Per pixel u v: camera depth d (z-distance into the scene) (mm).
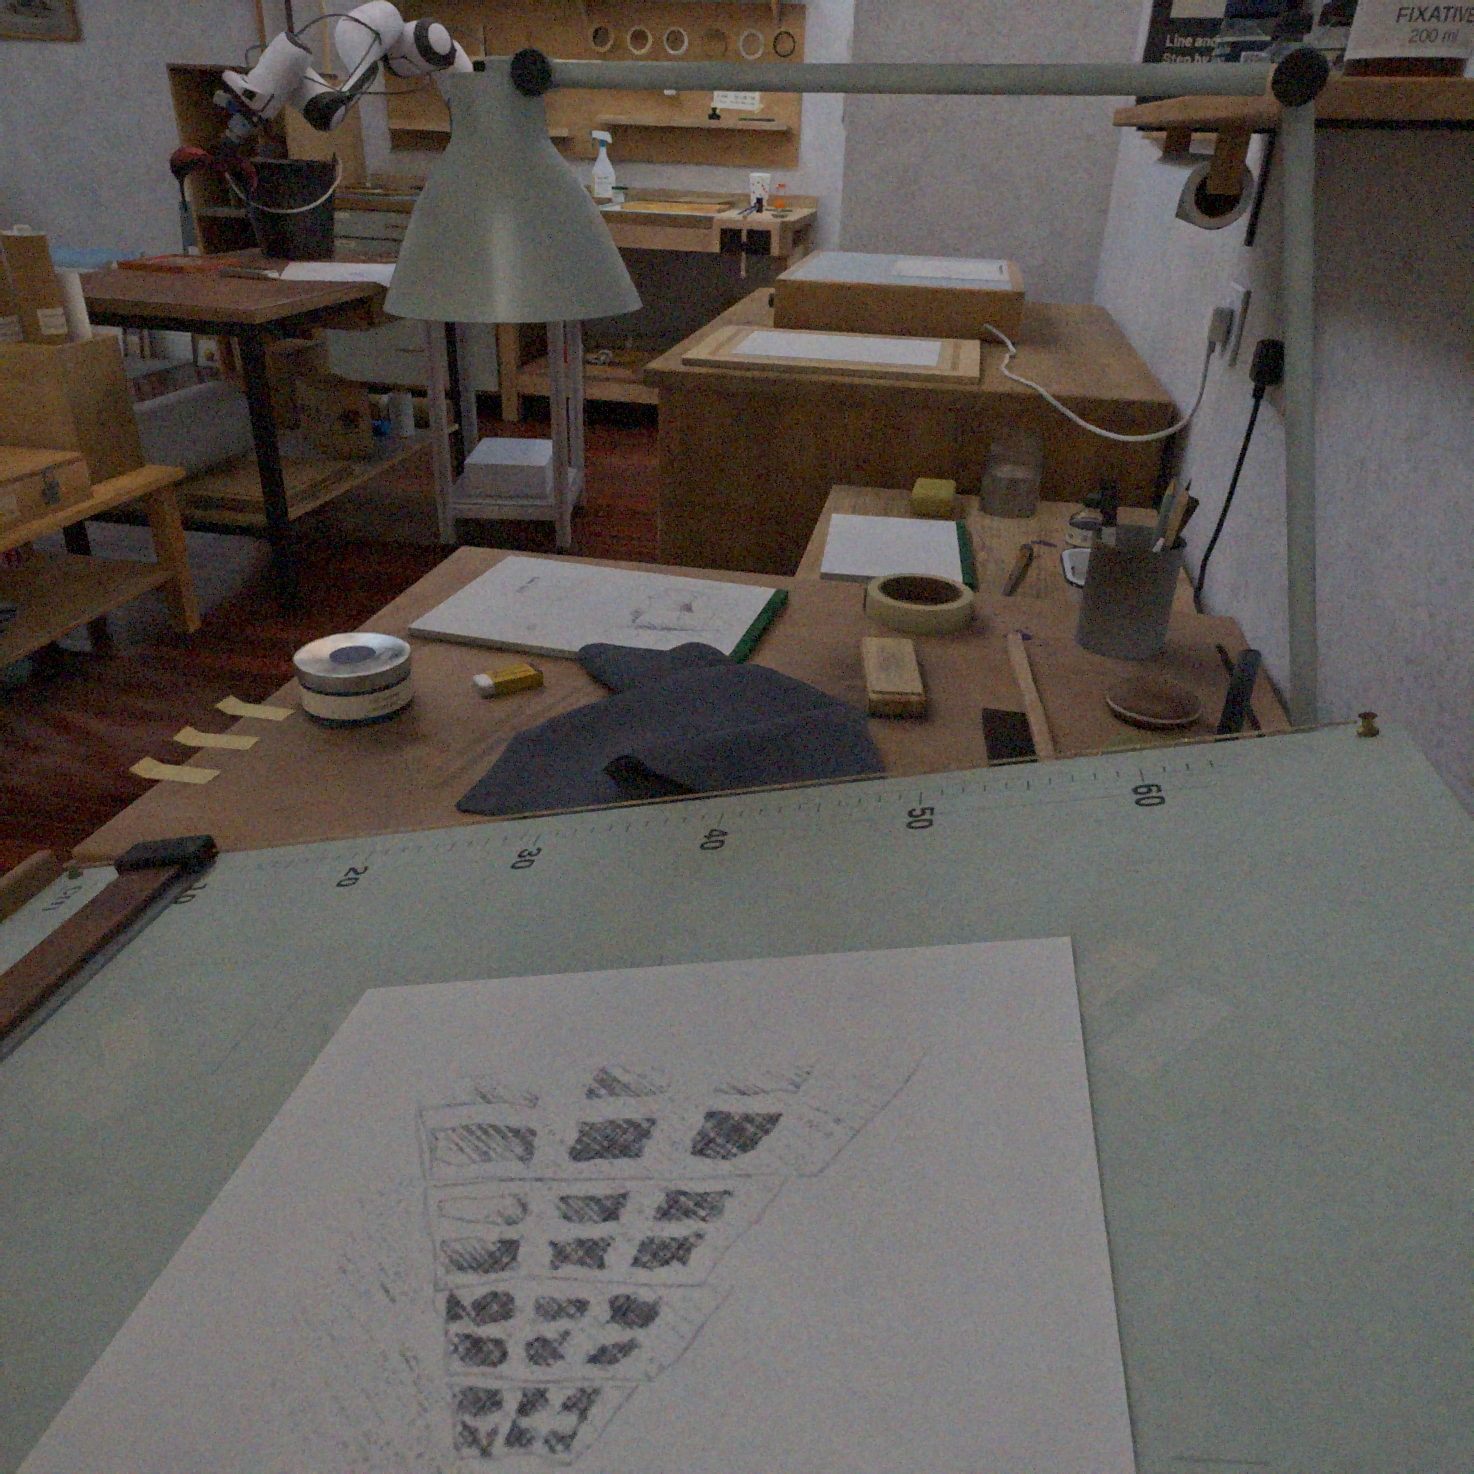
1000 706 954
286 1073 473
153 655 2816
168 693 2637
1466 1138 324
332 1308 356
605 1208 367
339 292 3040
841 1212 345
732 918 501
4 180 5902
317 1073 465
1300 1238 307
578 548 3637
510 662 999
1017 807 531
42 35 5544
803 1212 348
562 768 823
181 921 616
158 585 2903
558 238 625
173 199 5788
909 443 1690
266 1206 403
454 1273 357
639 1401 305
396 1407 320
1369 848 448
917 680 948
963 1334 301
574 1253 353
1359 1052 359
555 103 5268
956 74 551
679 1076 414
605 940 508
